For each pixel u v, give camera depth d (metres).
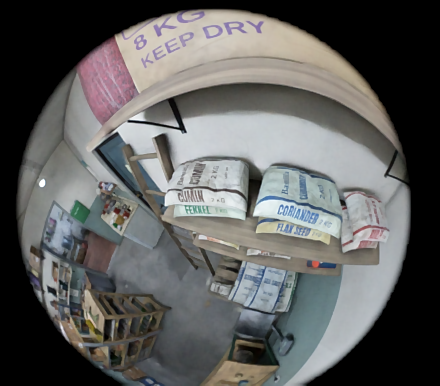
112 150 0.873
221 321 1.397
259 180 0.537
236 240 0.420
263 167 0.466
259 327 1.159
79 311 0.826
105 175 1.319
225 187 0.347
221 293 1.489
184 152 0.550
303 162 0.358
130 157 0.628
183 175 0.412
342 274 0.465
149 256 2.266
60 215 1.996
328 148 0.257
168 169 0.572
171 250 2.247
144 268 2.139
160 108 0.358
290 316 0.929
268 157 0.415
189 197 0.377
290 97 0.199
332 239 0.314
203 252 1.206
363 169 0.199
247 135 0.373
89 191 1.676
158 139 0.461
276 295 1.028
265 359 0.619
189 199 0.383
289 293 1.094
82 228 3.149
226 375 0.367
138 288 1.911
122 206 1.847
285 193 0.287
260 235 0.409
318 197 0.253
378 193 0.183
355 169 0.230
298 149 0.328
